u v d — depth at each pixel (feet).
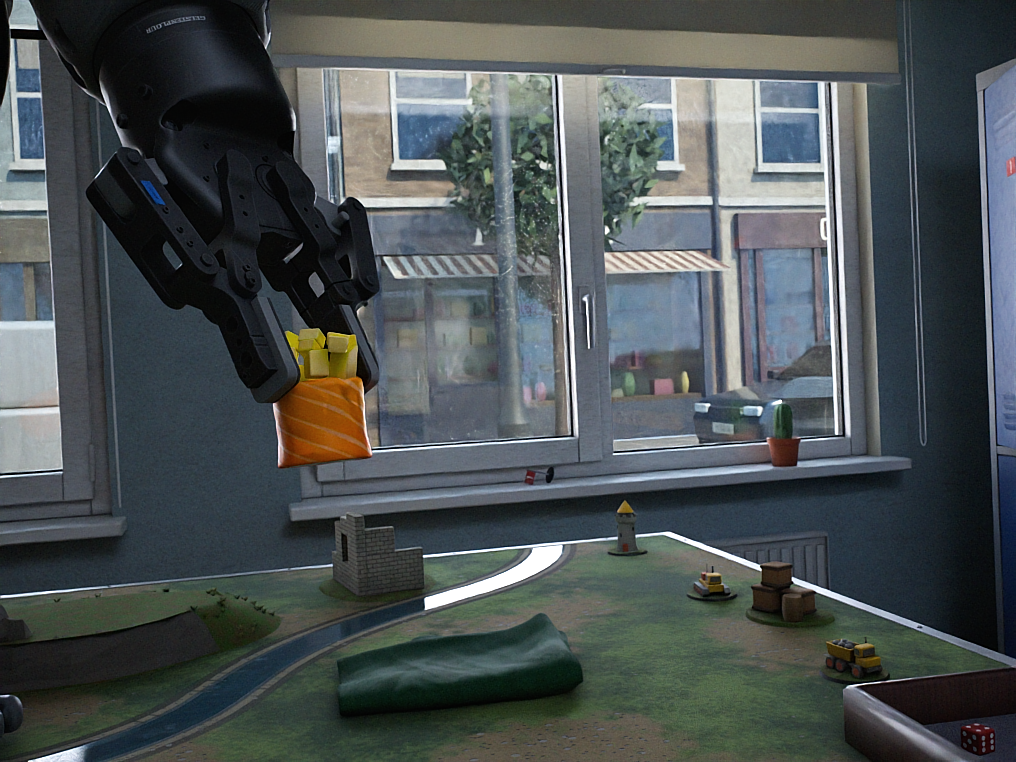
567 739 2.515
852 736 2.376
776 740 2.444
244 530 7.303
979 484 8.900
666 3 7.718
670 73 7.701
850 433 8.779
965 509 8.865
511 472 7.996
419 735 2.590
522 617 3.742
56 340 7.073
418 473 7.735
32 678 3.136
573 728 2.588
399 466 7.696
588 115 8.134
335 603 4.112
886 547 8.665
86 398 7.125
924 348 8.744
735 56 7.869
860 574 8.603
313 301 1.461
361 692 2.772
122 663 3.241
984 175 7.478
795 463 8.226
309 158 7.504
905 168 8.681
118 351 7.075
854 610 3.616
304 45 7.030
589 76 8.134
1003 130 7.037
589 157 8.140
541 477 8.060
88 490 7.134
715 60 7.826
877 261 8.618
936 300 8.771
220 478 7.257
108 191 1.243
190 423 7.202
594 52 7.573
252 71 1.391
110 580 7.074
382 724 2.684
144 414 7.122
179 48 1.360
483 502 7.451
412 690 2.776
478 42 7.345
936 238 8.766
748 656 3.130
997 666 2.920
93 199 1.257
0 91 1.678
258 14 1.504
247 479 7.305
